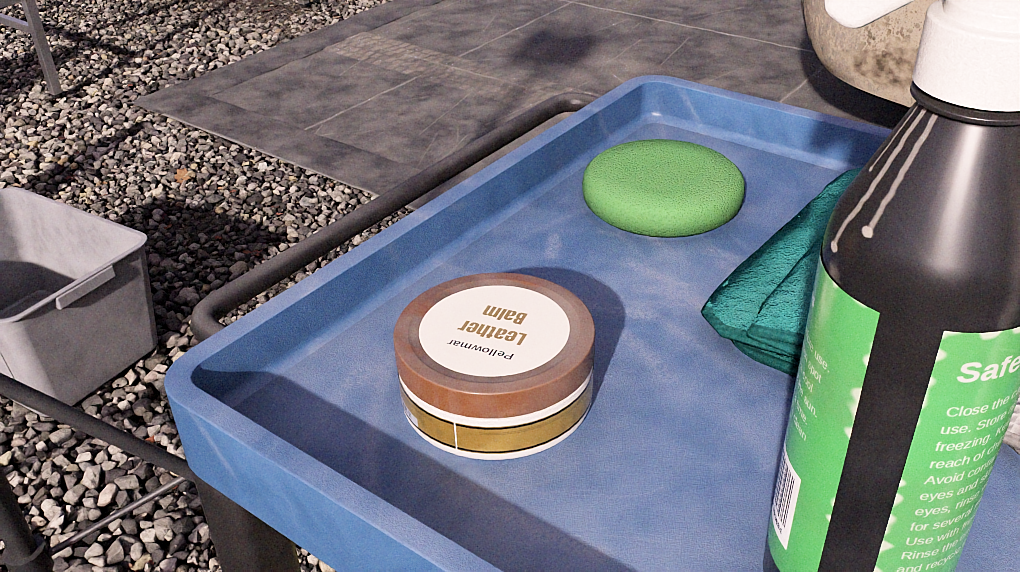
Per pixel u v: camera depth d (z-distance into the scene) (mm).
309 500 370
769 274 496
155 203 2353
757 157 649
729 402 441
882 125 2607
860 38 2118
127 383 1778
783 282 484
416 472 409
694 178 580
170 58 3204
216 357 436
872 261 253
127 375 1794
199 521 1496
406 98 2837
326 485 363
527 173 600
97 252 1841
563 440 423
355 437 428
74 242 1870
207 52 3230
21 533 1150
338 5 3627
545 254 552
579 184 622
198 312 472
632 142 625
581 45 3176
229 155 2570
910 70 2080
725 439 421
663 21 3354
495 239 567
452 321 432
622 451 416
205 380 434
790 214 584
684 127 690
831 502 297
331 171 2442
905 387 262
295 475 368
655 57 3071
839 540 302
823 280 274
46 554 1188
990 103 227
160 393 1743
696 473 404
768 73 2938
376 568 362
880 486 283
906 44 2055
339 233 539
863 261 255
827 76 2901
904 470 276
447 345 417
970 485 283
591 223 580
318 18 3515
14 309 1961
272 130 2660
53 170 2520
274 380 462
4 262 1937
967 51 224
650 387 452
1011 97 226
